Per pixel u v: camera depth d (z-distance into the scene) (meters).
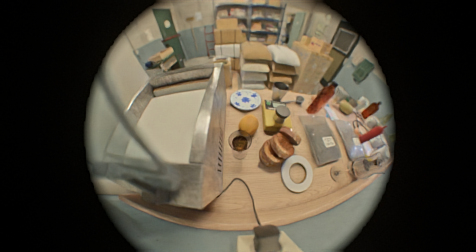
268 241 0.070
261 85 1.616
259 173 0.309
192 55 2.985
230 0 1.386
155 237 0.086
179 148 0.208
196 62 2.803
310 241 0.085
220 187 0.238
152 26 1.015
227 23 1.175
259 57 1.149
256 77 1.468
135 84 0.283
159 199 0.082
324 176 0.289
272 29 2.127
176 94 0.310
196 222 0.164
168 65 1.595
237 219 0.194
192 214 0.202
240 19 1.962
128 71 0.227
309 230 0.117
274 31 2.085
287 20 2.491
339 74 1.511
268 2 1.328
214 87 0.222
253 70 1.321
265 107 0.395
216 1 1.376
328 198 0.209
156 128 0.236
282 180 0.291
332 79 1.777
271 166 0.299
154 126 0.239
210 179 0.158
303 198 0.258
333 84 0.273
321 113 0.454
